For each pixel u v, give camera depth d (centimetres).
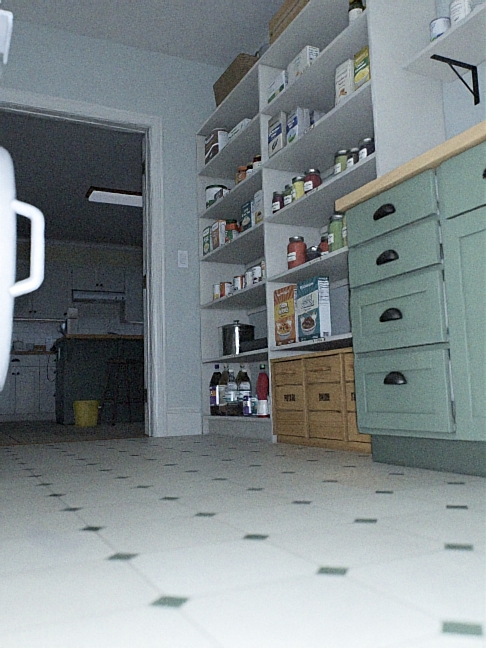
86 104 376.3
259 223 315.1
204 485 159.6
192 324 390.5
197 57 412.1
